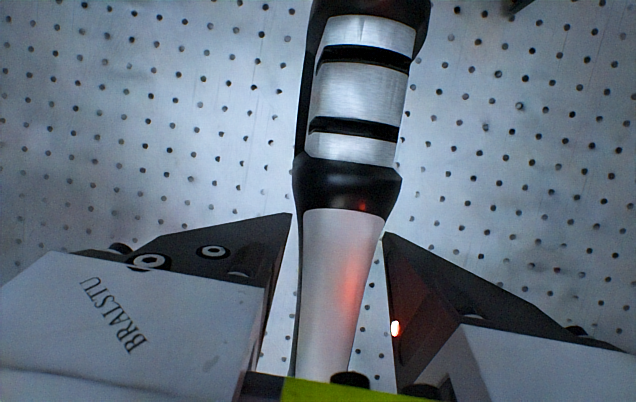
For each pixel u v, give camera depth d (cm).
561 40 25.5
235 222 9.4
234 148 27.8
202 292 5.2
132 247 29.3
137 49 27.2
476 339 5.5
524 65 25.8
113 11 26.9
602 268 27.4
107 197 28.8
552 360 5.4
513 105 26.2
